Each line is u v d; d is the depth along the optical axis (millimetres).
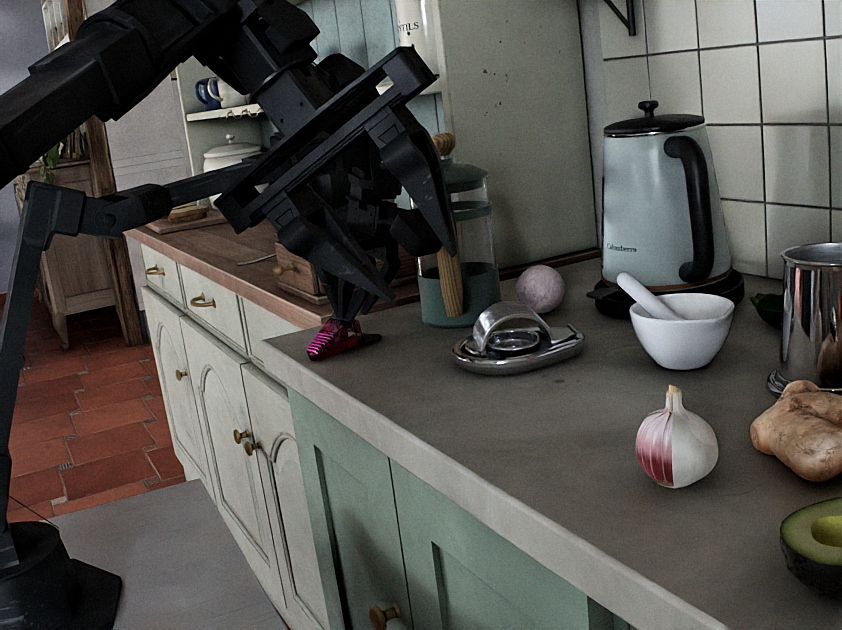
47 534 830
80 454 3219
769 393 732
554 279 1039
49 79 378
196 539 963
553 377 840
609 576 517
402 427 762
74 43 415
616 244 998
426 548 822
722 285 983
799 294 691
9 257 6414
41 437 3447
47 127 355
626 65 1245
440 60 1238
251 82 504
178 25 449
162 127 4590
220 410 2015
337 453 995
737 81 1070
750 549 503
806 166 1007
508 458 674
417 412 793
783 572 474
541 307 1042
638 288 841
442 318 1051
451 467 681
